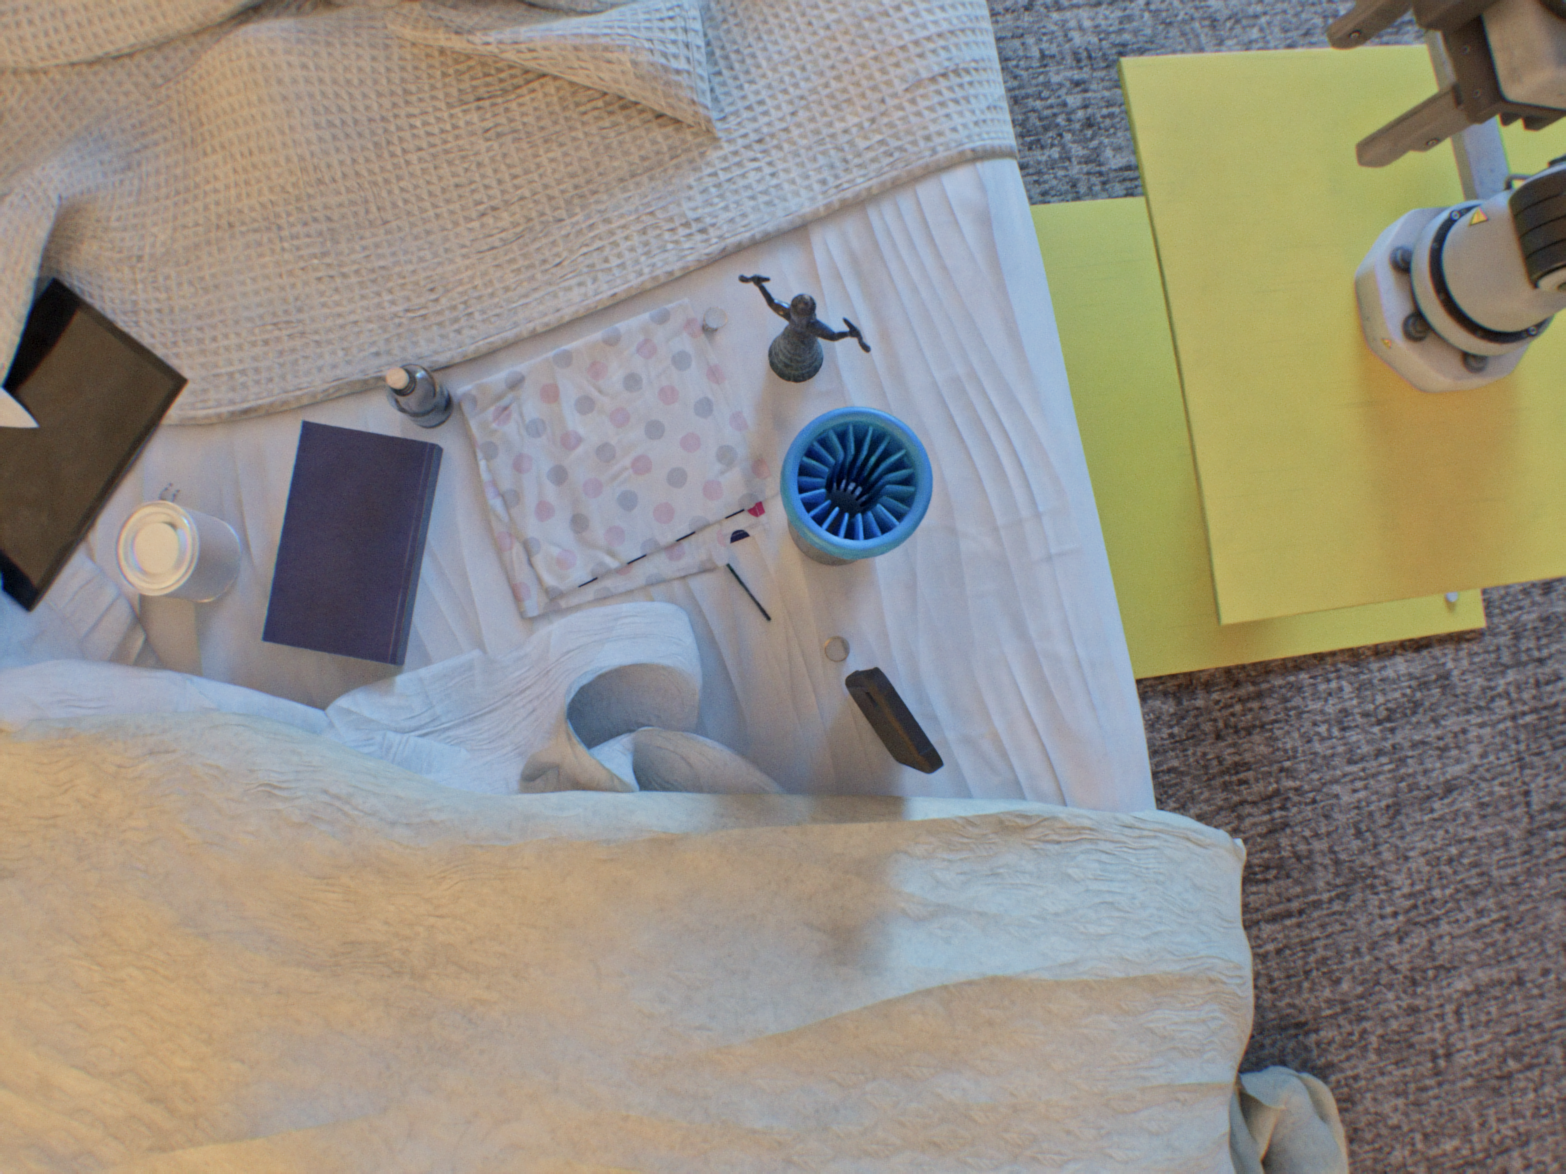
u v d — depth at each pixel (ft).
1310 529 3.467
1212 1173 3.012
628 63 3.119
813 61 3.292
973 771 3.166
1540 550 3.464
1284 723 5.182
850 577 3.216
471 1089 2.685
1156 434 5.230
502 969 2.713
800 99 3.294
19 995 2.877
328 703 3.187
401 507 3.117
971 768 3.167
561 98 3.293
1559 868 5.131
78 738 2.837
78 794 2.863
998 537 3.208
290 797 2.705
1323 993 5.093
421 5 3.197
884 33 3.256
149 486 3.230
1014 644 3.185
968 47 3.318
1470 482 3.478
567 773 2.831
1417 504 3.473
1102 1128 2.892
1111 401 5.240
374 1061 2.701
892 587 3.216
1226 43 5.415
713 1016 2.705
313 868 2.659
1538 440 3.489
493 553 3.217
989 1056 2.867
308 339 3.241
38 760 2.847
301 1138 2.662
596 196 3.269
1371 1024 5.082
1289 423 3.490
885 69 3.262
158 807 2.791
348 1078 2.695
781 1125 2.710
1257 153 3.552
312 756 2.773
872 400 3.252
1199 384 3.498
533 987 2.709
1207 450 3.483
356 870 2.649
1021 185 3.480
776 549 3.219
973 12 3.346
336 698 3.188
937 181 3.282
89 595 3.199
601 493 3.214
